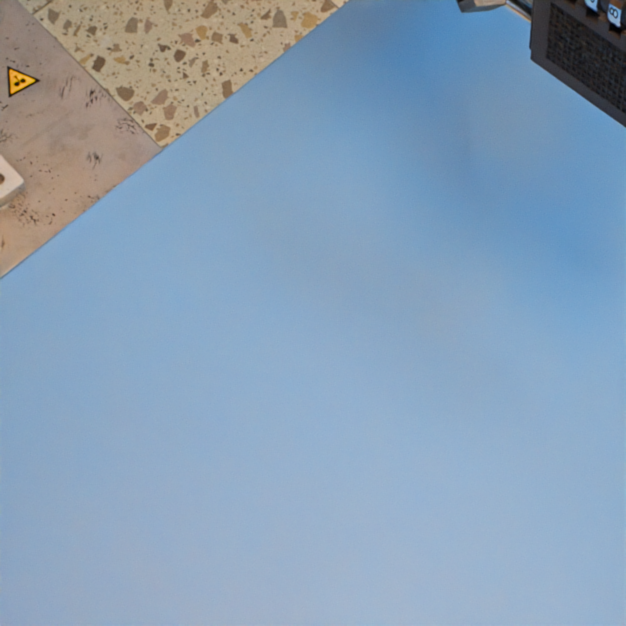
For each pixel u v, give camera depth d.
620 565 0.602
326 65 0.677
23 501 0.595
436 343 0.632
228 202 0.649
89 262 0.634
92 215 0.642
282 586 0.589
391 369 0.626
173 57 1.609
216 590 0.587
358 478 0.608
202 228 0.643
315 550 0.595
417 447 0.614
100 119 1.035
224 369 0.621
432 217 0.653
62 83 1.043
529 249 0.651
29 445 0.603
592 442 0.620
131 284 0.632
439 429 0.618
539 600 0.595
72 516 0.594
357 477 0.608
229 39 1.622
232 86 1.601
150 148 1.029
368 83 0.675
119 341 0.622
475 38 0.688
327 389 0.621
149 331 0.625
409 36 0.686
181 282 0.634
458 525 0.603
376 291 0.638
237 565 0.591
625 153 0.671
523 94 0.679
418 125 0.669
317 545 0.596
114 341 0.622
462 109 0.674
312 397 0.619
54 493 0.597
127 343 0.622
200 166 0.654
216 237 0.642
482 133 0.670
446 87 0.678
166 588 0.586
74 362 0.617
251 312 0.631
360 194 0.655
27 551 0.588
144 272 0.634
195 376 0.619
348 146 0.663
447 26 0.689
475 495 0.608
